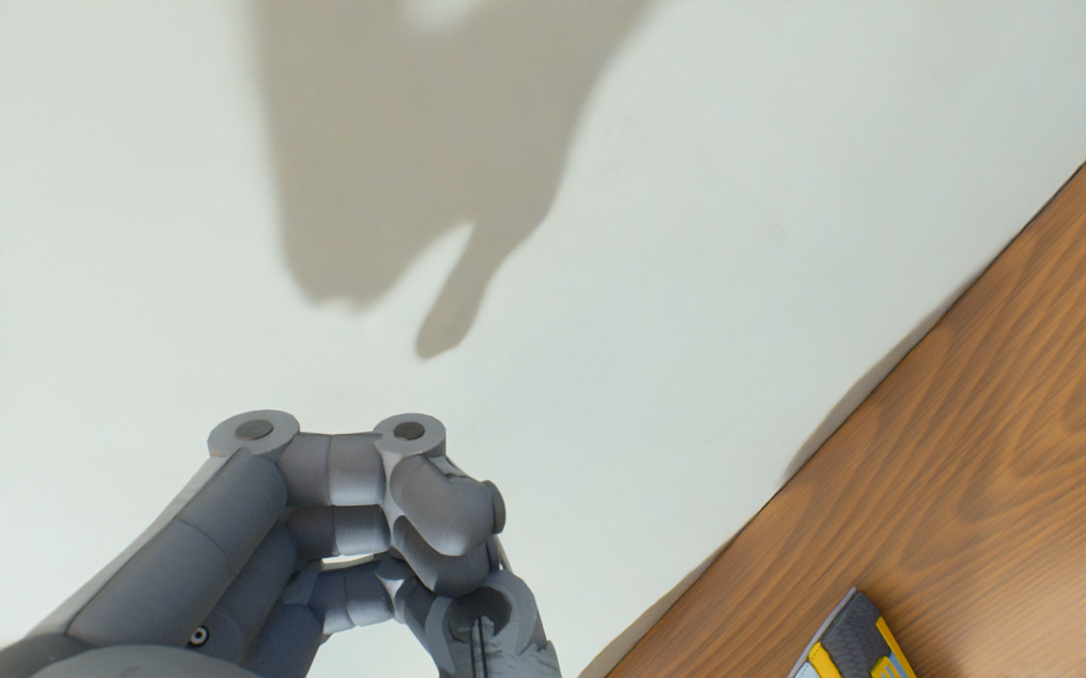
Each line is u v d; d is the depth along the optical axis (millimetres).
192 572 80
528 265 169
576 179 158
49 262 103
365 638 265
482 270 160
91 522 143
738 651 541
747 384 324
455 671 97
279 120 108
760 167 201
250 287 126
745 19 155
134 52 91
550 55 130
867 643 402
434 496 97
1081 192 402
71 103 91
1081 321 395
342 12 103
